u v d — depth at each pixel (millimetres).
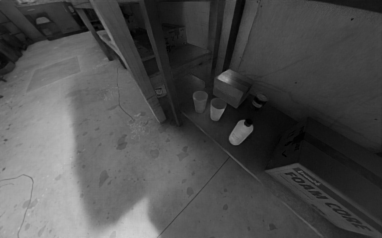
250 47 618
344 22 310
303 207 360
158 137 757
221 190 561
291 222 464
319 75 451
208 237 438
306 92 532
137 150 692
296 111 630
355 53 330
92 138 734
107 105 949
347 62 359
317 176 262
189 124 832
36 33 2605
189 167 636
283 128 591
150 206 507
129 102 975
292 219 471
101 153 668
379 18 251
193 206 514
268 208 505
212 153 693
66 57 1751
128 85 1145
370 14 260
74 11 2897
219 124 603
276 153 452
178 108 654
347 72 374
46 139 712
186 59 637
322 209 319
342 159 286
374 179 246
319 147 313
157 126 815
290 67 525
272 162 429
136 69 439
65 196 504
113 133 766
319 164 280
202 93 598
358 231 254
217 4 510
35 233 398
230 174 613
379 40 273
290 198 381
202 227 461
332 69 405
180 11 819
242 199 534
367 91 355
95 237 416
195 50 736
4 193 480
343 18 306
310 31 391
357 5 246
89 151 672
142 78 485
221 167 639
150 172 611
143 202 516
